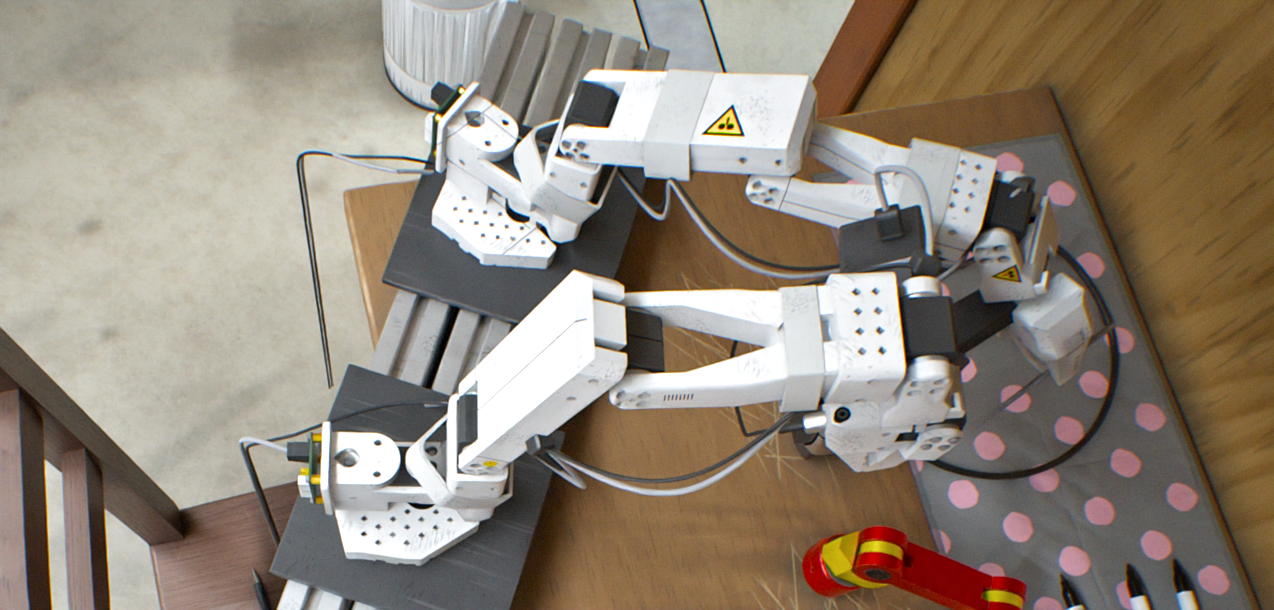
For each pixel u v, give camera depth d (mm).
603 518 782
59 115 1698
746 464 800
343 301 1644
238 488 1558
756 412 811
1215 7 742
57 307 1614
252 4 1772
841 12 1837
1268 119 719
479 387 587
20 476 697
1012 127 891
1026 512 801
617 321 494
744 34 1814
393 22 1612
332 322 1634
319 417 1593
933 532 793
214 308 1628
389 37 1656
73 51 1729
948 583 719
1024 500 804
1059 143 888
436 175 793
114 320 1614
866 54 1143
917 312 496
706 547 781
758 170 622
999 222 615
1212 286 787
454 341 767
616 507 785
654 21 1805
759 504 792
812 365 494
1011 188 621
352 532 704
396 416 743
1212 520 809
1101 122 861
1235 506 804
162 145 1695
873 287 496
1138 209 841
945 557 723
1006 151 883
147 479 975
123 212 1661
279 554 713
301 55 1752
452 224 767
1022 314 663
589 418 802
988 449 813
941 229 616
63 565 1514
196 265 1645
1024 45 930
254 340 1619
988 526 797
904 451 599
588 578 770
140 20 1751
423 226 782
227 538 1067
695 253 843
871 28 1125
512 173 724
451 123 719
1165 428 827
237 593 1054
